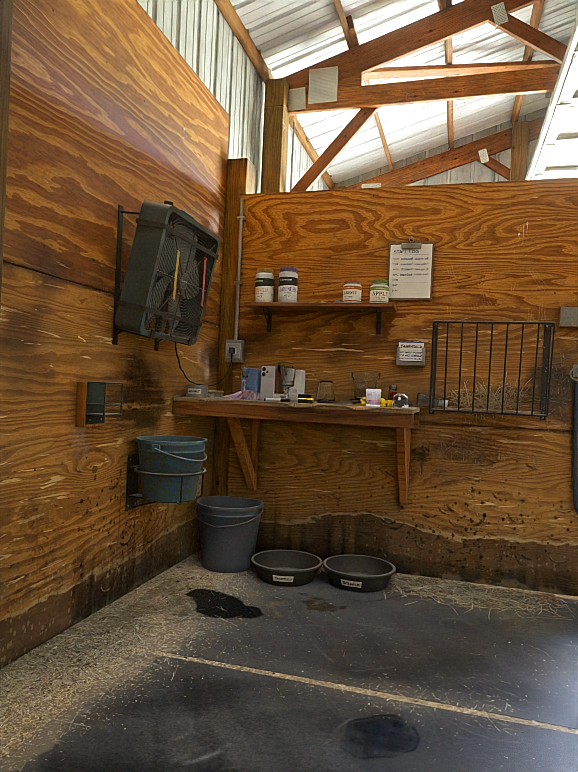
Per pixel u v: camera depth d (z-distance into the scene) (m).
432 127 5.636
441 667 2.009
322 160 4.055
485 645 2.204
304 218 3.186
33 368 1.931
